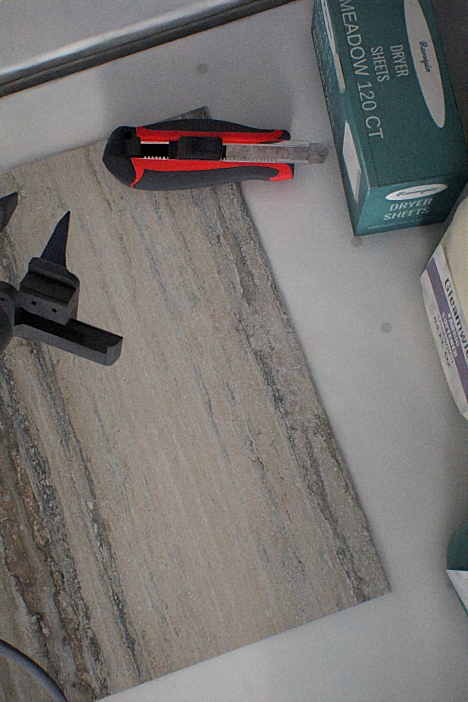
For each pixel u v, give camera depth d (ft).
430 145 2.042
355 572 2.119
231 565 2.130
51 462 2.198
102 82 2.447
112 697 2.077
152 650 2.090
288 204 2.350
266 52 2.455
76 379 2.245
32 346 2.268
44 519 2.167
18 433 2.217
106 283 2.302
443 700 2.056
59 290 1.569
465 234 1.824
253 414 2.213
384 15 2.123
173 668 2.079
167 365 2.248
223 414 2.215
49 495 2.180
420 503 2.161
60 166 2.382
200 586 2.120
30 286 1.562
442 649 2.082
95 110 2.428
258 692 2.071
